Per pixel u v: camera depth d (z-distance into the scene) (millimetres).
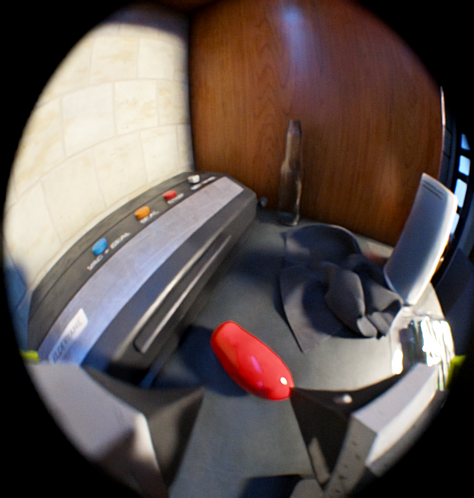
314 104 182
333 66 122
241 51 164
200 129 298
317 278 165
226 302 163
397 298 111
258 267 201
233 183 247
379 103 114
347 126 175
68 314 51
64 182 88
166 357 108
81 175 115
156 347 102
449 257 405
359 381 80
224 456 51
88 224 147
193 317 142
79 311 60
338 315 128
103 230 129
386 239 226
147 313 93
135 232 125
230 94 230
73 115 60
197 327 139
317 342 119
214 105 254
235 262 210
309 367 104
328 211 274
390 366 75
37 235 54
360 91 124
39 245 59
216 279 180
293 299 152
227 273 195
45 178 52
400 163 144
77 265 84
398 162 146
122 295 89
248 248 231
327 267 162
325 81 147
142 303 95
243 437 64
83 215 135
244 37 140
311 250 213
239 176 325
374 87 102
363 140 171
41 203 55
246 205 230
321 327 130
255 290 174
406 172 142
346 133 182
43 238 66
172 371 103
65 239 107
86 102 70
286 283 169
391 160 154
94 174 137
